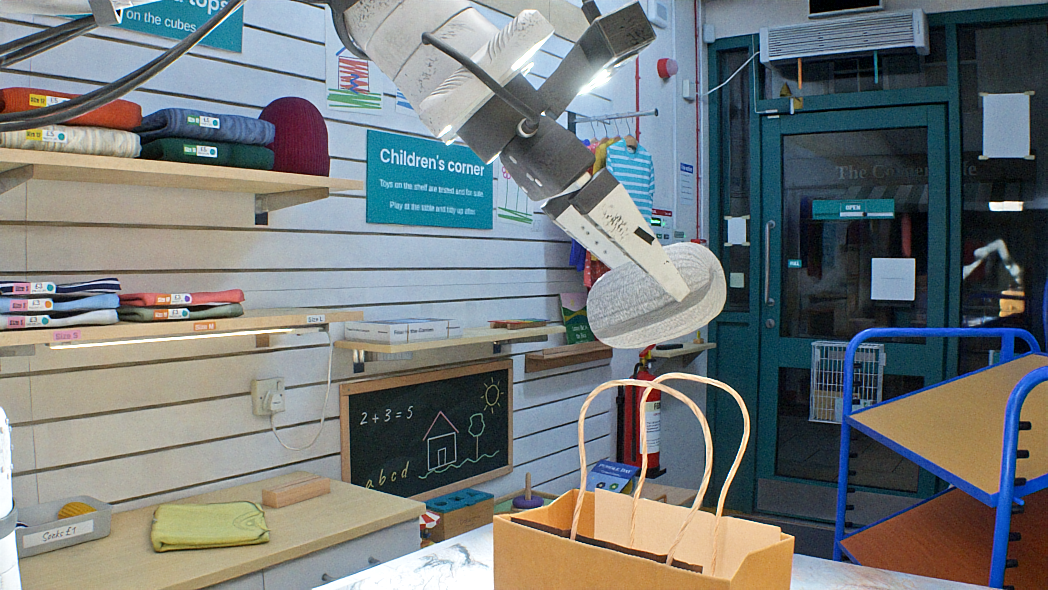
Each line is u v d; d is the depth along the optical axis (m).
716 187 4.121
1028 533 1.661
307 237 2.010
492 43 0.424
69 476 1.503
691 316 0.487
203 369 1.770
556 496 2.707
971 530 1.802
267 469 1.937
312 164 1.741
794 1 3.803
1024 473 1.320
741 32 3.980
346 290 2.125
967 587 1.061
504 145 0.477
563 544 0.549
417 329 2.067
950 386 2.003
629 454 3.319
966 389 1.929
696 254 0.492
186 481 1.734
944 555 1.753
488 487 2.660
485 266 2.611
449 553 1.267
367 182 2.165
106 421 1.573
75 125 1.301
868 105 3.634
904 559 1.824
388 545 1.670
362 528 1.591
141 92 1.609
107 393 1.574
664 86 3.693
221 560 1.354
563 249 2.988
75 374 1.515
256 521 1.562
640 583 0.506
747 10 3.952
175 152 1.428
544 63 2.849
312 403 2.039
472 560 1.237
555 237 2.941
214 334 1.520
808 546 3.545
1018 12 3.195
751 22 3.944
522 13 0.426
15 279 1.406
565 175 0.448
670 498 2.988
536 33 0.424
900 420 1.873
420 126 2.336
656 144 3.635
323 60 2.023
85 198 1.520
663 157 3.698
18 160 1.165
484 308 2.614
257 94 1.860
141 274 1.634
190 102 1.711
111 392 1.582
